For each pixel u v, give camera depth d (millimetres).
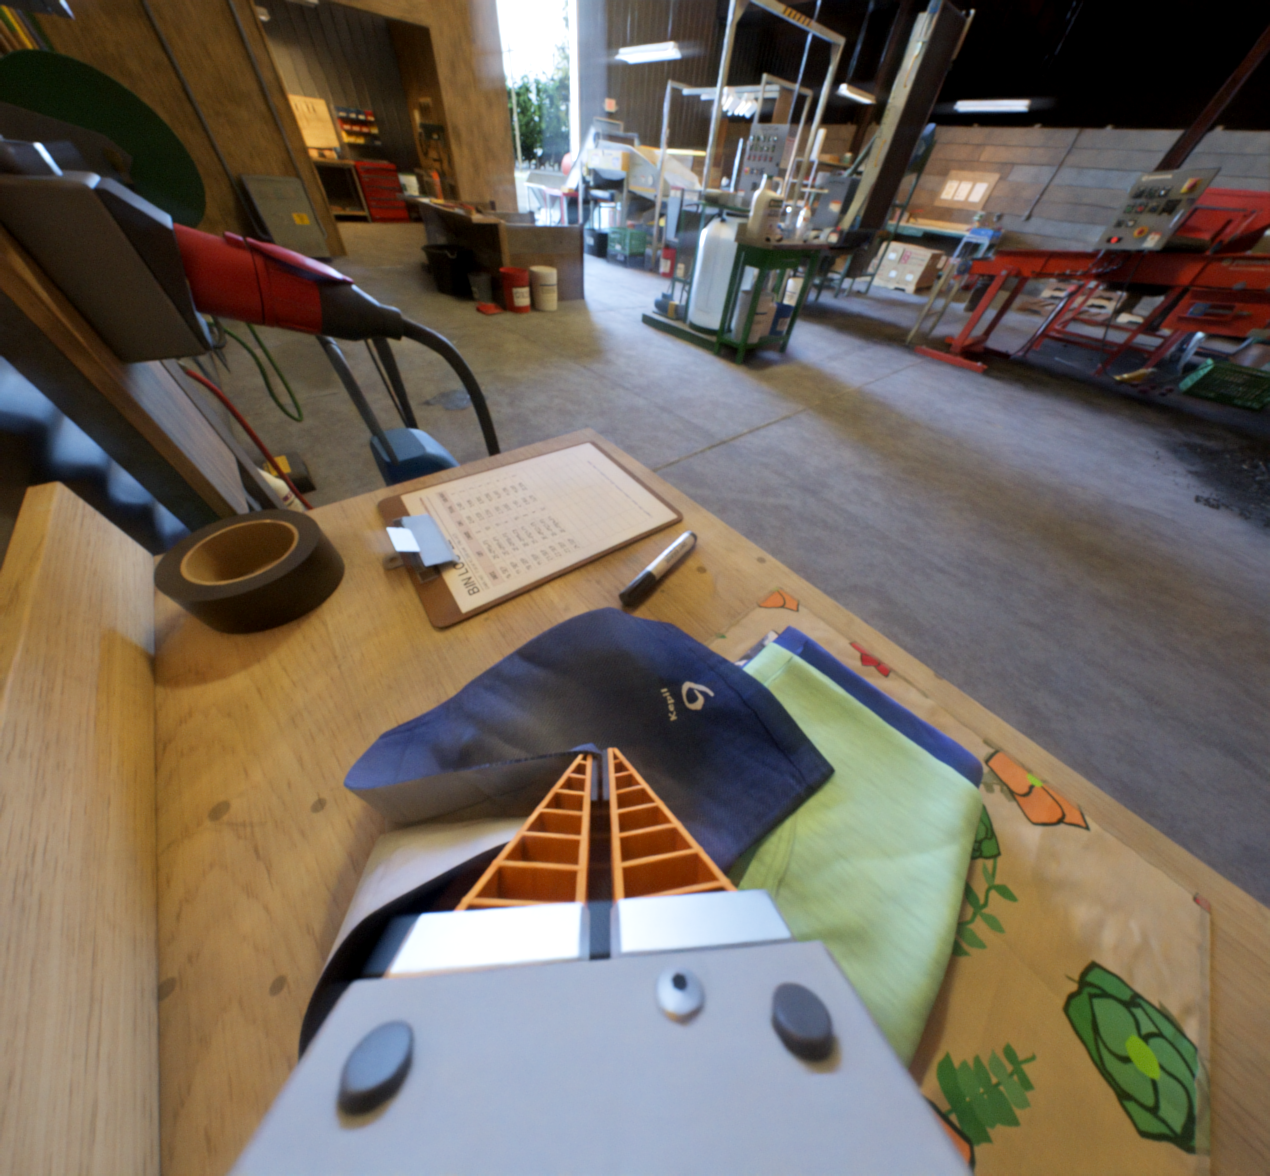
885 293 7078
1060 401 3634
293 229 4791
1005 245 8309
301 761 260
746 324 3377
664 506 487
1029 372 4231
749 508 2020
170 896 210
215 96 4184
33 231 341
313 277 494
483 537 421
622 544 433
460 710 250
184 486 473
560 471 523
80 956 166
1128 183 6916
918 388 3561
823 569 1739
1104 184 7101
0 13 1538
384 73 7289
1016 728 1276
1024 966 218
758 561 437
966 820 238
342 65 6942
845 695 293
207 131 4254
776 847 227
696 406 2870
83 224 354
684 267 6075
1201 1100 189
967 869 224
